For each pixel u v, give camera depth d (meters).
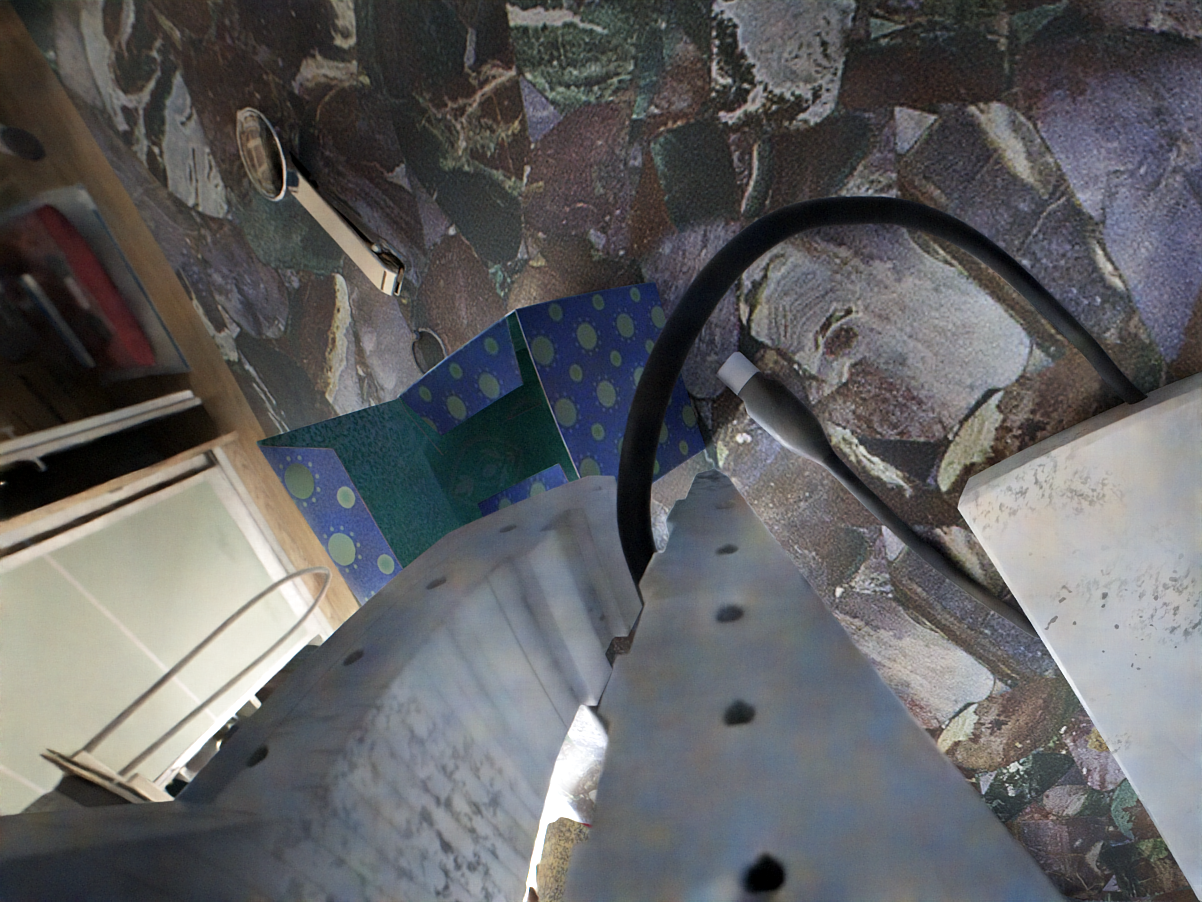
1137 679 0.123
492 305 0.056
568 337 0.050
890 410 0.091
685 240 0.059
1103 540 0.097
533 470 0.076
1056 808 0.185
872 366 0.084
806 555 0.114
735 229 0.060
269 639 0.593
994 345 0.082
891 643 0.134
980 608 0.126
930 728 0.157
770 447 0.094
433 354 0.058
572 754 0.167
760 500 0.103
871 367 0.084
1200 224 0.064
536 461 0.077
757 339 0.077
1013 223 0.065
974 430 0.094
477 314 0.056
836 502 0.105
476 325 0.058
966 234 0.051
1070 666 0.120
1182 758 0.143
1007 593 0.123
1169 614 0.109
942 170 0.057
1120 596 0.107
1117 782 0.174
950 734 0.159
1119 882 0.222
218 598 0.426
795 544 0.112
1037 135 0.053
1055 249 0.069
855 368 0.084
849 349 0.081
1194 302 0.075
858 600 0.124
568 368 0.052
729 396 0.085
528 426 0.072
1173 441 0.082
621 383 0.064
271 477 0.472
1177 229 0.065
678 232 0.058
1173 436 0.082
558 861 0.180
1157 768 0.146
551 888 0.176
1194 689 0.125
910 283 0.073
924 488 0.103
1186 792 0.153
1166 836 0.170
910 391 0.088
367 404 0.059
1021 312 0.077
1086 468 0.087
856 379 0.085
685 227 0.058
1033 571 0.103
